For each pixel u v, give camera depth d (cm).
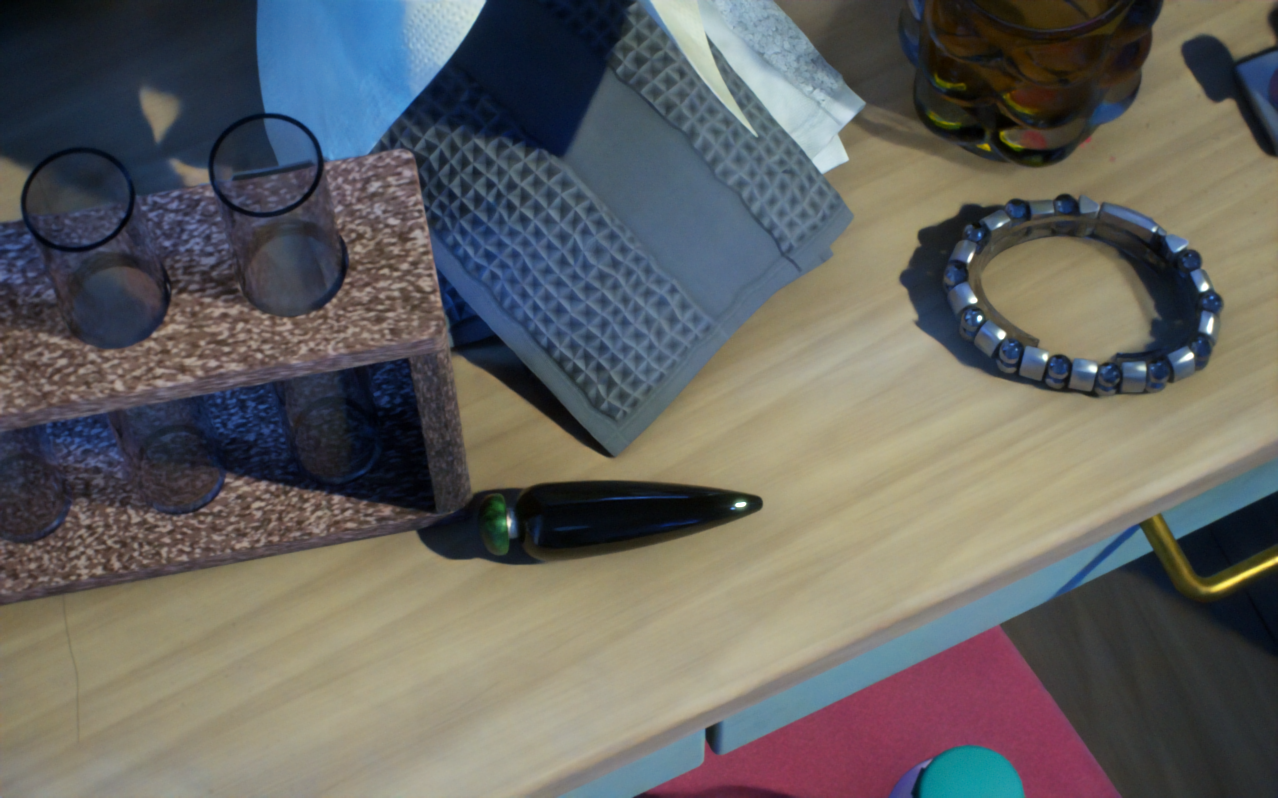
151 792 102.3
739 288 106.2
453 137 105.0
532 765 102.7
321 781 102.4
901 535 105.3
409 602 104.4
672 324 105.8
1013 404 106.9
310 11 100.6
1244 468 107.9
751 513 104.6
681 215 104.9
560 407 106.7
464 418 106.6
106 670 103.6
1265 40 111.5
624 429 105.9
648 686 103.6
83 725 103.0
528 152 104.6
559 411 106.7
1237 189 109.5
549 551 103.3
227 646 103.9
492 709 103.3
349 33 97.7
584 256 104.7
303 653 103.8
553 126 104.6
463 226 105.4
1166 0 111.9
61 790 102.2
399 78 97.0
